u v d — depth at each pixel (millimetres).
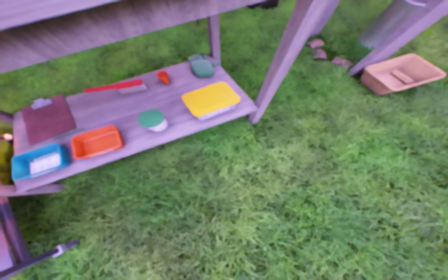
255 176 760
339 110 866
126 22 211
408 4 820
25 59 209
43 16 153
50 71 1147
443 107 865
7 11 141
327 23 1195
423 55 1018
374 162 742
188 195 715
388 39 757
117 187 741
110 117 713
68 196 750
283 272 594
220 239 666
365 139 811
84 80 1095
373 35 1005
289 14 1266
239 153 775
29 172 615
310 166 759
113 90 780
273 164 779
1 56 197
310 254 592
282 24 1227
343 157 778
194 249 655
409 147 773
